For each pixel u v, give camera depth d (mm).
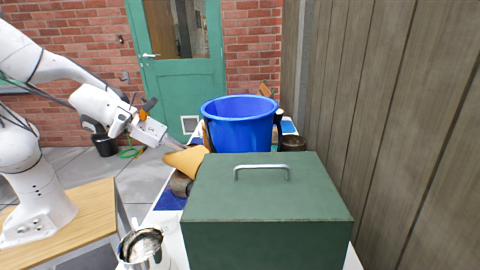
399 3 415
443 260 332
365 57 543
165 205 677
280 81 2133
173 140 749
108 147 2362
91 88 641
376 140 504
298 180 394
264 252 340
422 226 372
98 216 818
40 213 727
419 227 379
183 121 2507
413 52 382
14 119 678
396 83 434
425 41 356
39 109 2493
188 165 633
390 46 445
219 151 712
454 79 307
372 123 519
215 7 2003
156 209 663
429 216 356
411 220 398
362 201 576
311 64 1027
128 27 2097
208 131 658
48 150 2617
